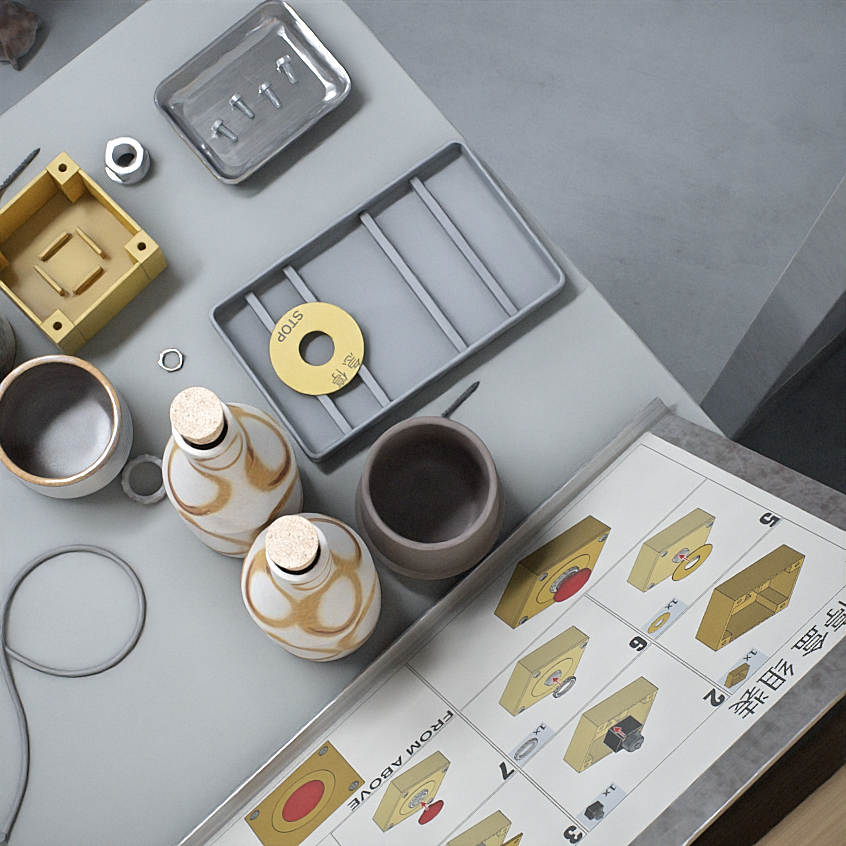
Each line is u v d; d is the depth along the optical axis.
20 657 1.333
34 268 1.379
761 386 1.795
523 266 1.379
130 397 1.367
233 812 1.306
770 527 1.185
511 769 1.163
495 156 2.209
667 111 2.217
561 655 1.217
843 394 2.162
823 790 1.042
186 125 1.396
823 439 2.154
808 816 0.998
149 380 1.369
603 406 1.366
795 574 1.137
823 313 1.527
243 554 1.328
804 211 2.197
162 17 1.414
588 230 2.194
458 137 1.398
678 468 1.292
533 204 2.199
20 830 1.318
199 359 1.372
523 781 1.148
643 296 2.181
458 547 1.250
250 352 1.369
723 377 1.873
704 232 2.193
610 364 1.371
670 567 1.216
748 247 2.190
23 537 1.351
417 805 1.193
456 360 1.351
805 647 1.085
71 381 1.350
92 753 1.326
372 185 1.393
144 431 1.363
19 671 1.335
